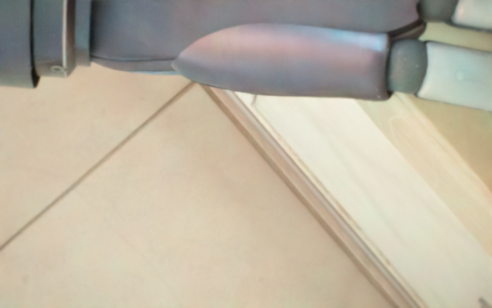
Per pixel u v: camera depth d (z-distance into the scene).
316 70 0.301
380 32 0.298
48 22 0.305
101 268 1.297
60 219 1.302
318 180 1.158
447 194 0.489
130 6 0.311
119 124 1.315
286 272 1.302
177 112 1.318
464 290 0.943
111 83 1.319
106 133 1.313
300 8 0.300
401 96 0.440
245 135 1.320
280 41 0.303
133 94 1.319
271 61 0.304
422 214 0.872
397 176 0.851
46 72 0.321
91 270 1.297
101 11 0.314
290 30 0.303
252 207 1.309
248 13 0.305
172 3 0.307
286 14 0.302
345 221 1.210
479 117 0.435
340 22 0.299
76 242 1.299
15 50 0.307
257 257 1.303
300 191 1.313
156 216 1.305
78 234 1.300
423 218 0.879
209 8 0.306
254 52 0.305
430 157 0.469
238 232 1.306
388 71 0.297
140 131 1.315
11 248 1.297
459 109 0.435
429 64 0.298
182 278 1.299
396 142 0.499
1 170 1.305
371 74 0.296
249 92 0.314
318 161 1.086
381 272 1.285
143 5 0.309
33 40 0.309
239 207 1.309
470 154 0.434
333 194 1.148
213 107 1.320
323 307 1.300
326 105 0.881
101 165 1.309
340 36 0.299
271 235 1.306
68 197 1.304
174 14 0.308
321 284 1.302
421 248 0.968
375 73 0.296
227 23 0.307
